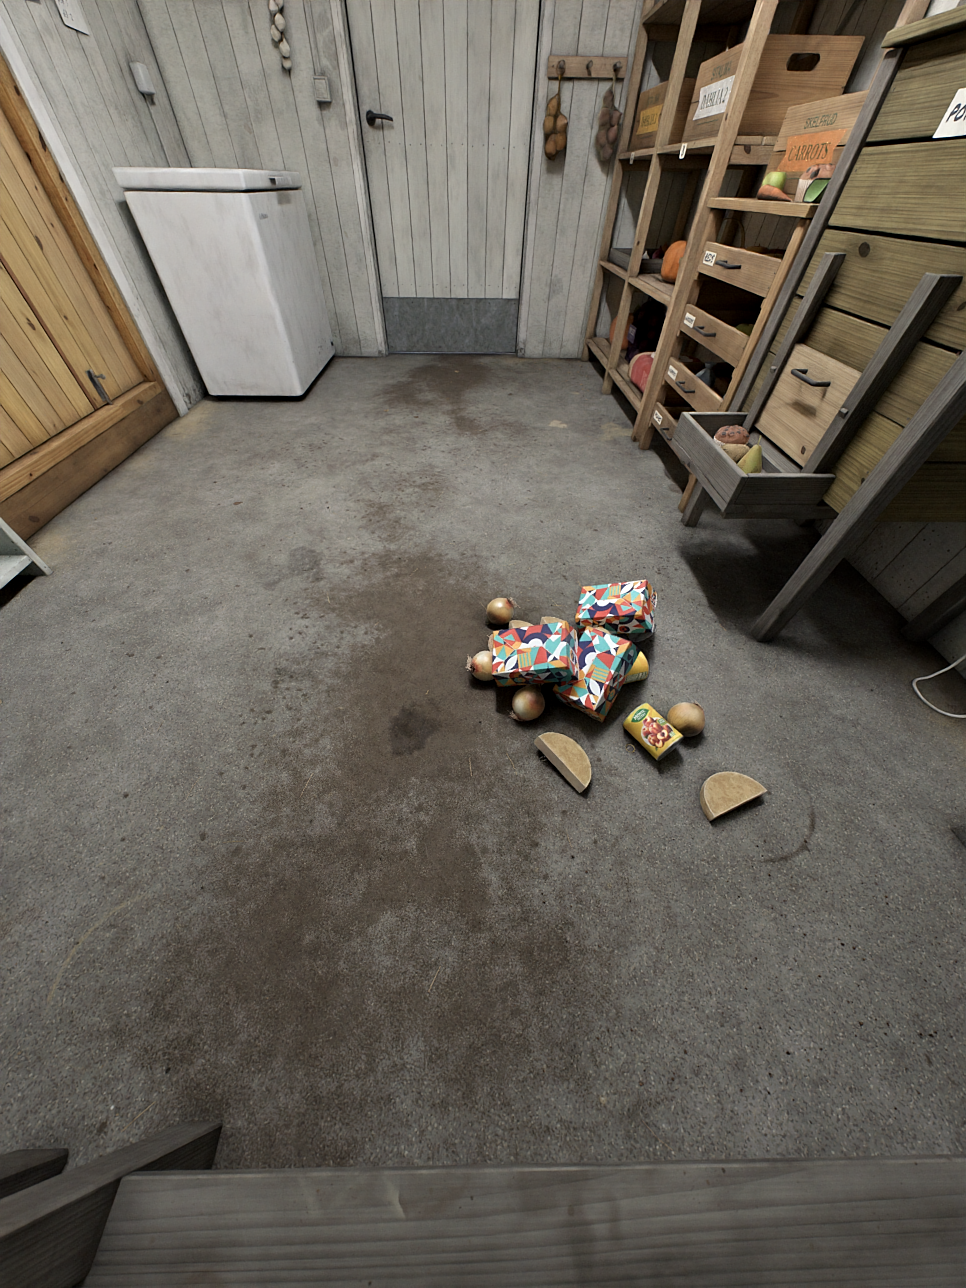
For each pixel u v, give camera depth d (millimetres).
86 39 1617
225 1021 609
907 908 714
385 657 1076
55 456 1491
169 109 2068
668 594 1253
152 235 1769
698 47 1971
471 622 1165
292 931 683
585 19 1911
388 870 745
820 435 903
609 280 2606
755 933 688
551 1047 594
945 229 688
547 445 1952
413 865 750
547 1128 544
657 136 1724
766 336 1084
